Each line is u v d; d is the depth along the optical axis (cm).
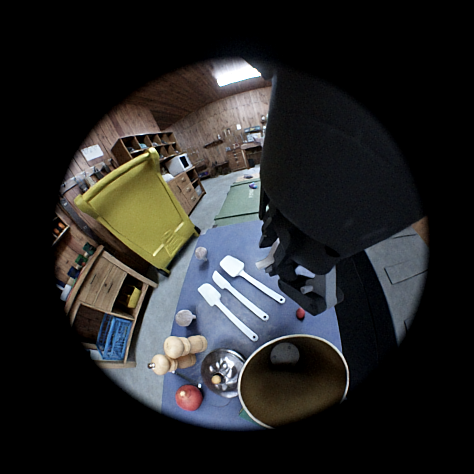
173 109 161.0
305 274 30.0
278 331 22.4
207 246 50.1
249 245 43.7
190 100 151.8
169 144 158.5
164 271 119.3
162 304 101.0
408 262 15.8
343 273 43.1
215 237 52.7
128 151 86.3
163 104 118.5
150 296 112.2
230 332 25.1
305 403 5.3
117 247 102.6
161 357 13.6
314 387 7.4
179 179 182.1
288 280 9.7
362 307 26.2
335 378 5.9
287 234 6.2
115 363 34.2
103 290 54.6
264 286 30.7
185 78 66.8
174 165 186.4
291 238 6.0
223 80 99.9
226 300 31.8
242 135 305.6
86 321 40.5
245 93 179.1
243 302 29.2
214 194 265.9
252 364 12.2
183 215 125.4
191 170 235.6
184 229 131.9
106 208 52.9
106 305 53.2
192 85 94.4
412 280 12.4
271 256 15.0
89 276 44.5
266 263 15.0
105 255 62.4
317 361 11.2
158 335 76.6
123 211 67.0
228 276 37.2
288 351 18.1
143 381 40.0
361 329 23.1
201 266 43.3
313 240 5.1
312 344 12.8
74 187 38.7
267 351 17.6
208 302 32.0
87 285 41.1
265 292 29.6
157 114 145.6
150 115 109.7
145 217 87.5
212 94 156.1
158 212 98.5
